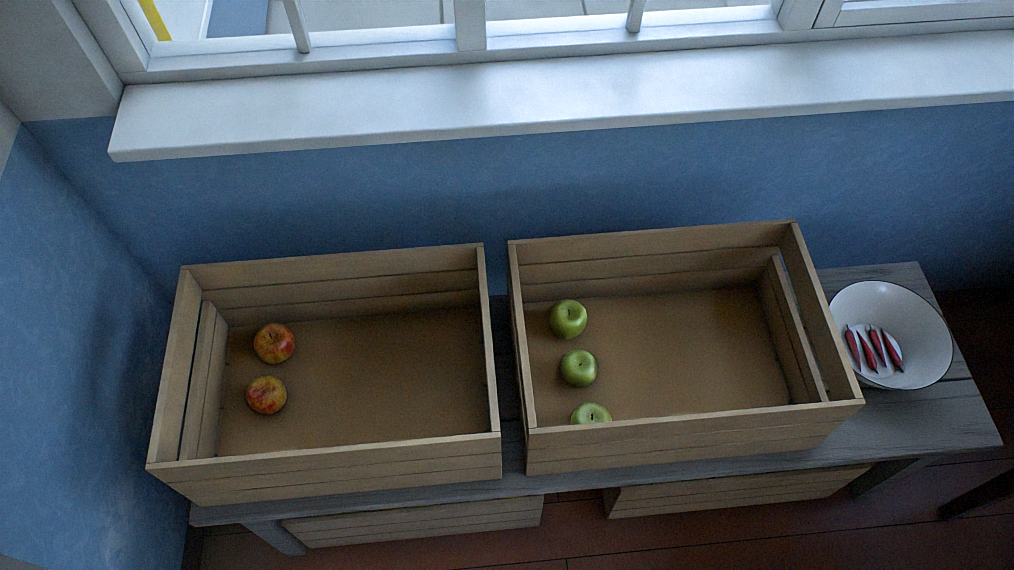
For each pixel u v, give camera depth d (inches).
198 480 41.54
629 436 42.10
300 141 39.65
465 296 52.18
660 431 41.86
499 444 41.07
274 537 54.12
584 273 51.01
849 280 55.68
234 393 50.02
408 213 52.34
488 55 42.45
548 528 61.68
